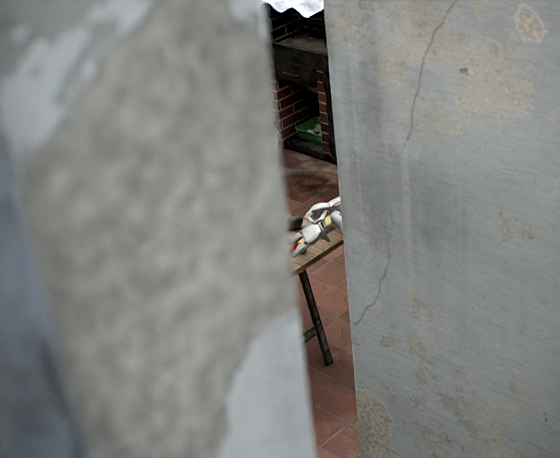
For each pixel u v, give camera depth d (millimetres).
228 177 428
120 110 373
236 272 450
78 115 359
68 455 332
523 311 1976
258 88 426
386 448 2530
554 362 1973
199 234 425
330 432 4386
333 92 2098
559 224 1814
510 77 1751
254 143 434
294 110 6984
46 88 345
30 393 312
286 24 6662
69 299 381
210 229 429
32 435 319
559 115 1709
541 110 1733
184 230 418
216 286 442
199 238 426
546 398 2033
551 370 1989
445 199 1999
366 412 2523
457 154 1923
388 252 2194
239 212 440
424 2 1816
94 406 407
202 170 415
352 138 2118
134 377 420
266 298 471
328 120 6566
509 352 2055
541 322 1953
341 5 1970
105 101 367
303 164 6769
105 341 402
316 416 4491
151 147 391
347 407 4525
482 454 2262
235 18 404
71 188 367
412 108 1956
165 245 412
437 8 1800
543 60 1683
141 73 376
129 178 387
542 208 1828
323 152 6747
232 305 454
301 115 7055
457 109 1873
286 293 481
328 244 4376
